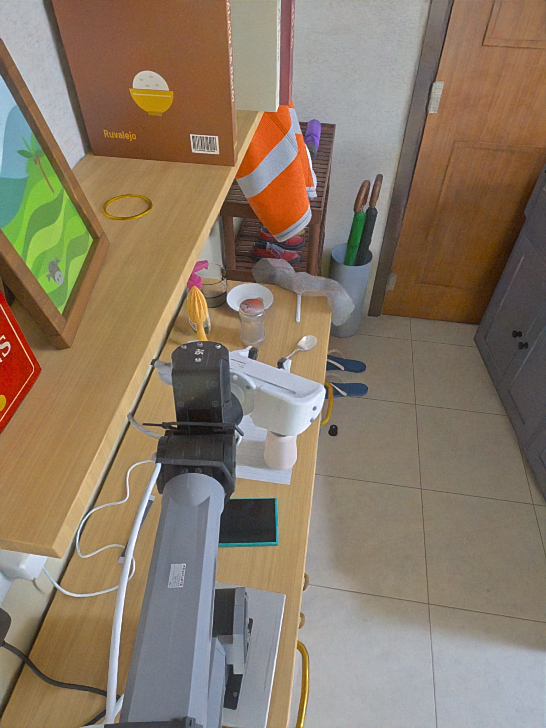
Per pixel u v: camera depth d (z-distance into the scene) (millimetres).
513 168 1795
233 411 527
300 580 684
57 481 302
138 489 779
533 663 1377
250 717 562
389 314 2393
